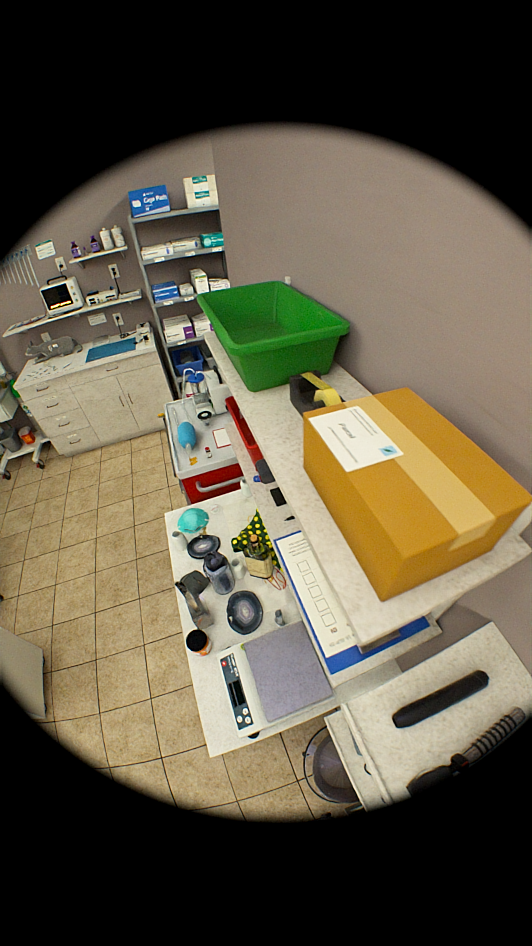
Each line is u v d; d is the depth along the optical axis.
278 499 0.824
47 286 2.181
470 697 0.378
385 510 0.275
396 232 0.405
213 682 0.861
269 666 0.830
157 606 1.898
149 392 2.798
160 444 3.029
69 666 1.633
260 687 0.793
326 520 0.390
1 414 2.403
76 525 2.374
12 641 1.377
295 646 0.865
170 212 1.994
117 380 2.611
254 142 0.698
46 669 1.610
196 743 1.376
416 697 0.387
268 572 1.052
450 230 0.323
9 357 2.532
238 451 0.987
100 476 2.757
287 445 0.496
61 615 1.857
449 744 0.339
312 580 0.670
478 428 0.389
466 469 0.305
